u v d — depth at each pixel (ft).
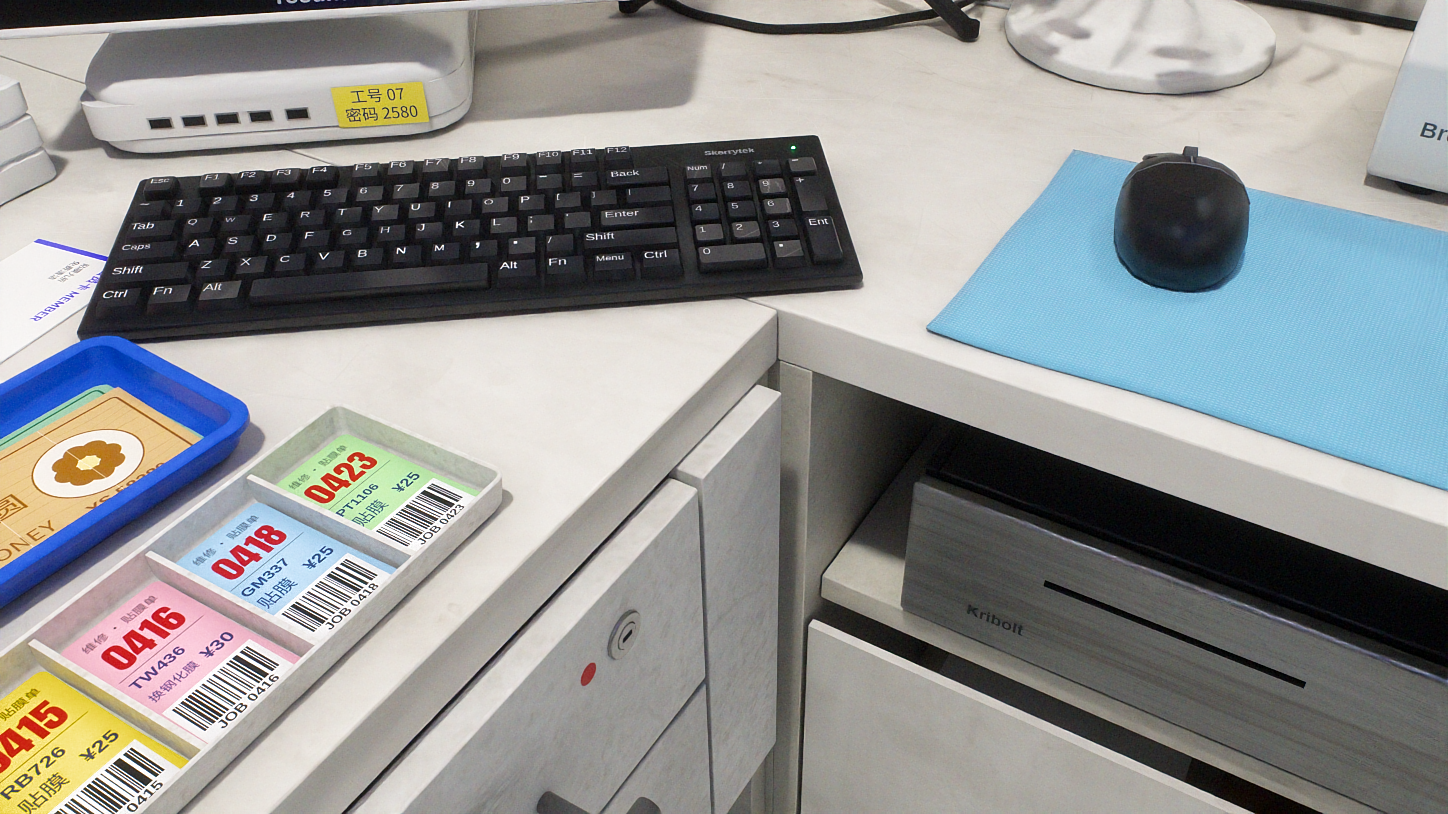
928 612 2.112
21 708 1.265
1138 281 1.874
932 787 2.315
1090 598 1.910
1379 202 2.066
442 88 2.264
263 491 1.491
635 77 2.511
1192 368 1.700
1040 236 1.982
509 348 1.776
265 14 2.096
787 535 2.133
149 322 1.784
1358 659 1.690
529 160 2.086
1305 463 1.555
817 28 2.665
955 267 1.928
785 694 2.408
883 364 1.798
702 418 1.738
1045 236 1.981
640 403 1.671
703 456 1.738
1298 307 1.813
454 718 1.402
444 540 1.418
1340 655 1.702
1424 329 1.764
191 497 1.537
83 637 1.339
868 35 2.665
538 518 1.497
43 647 1.290
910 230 2.018
